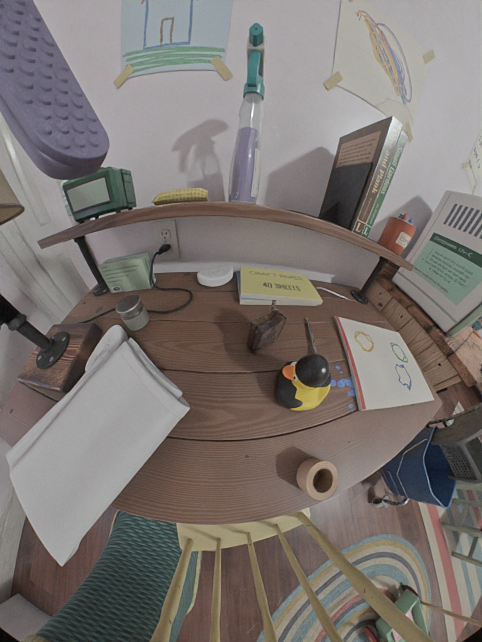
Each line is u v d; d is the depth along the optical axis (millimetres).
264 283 311
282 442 120
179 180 211
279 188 239
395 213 232
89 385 76
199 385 165
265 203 267
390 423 116
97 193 106
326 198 214
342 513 239
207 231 312
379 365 188
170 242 315
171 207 139
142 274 269
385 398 141
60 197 132
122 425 70
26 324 70
